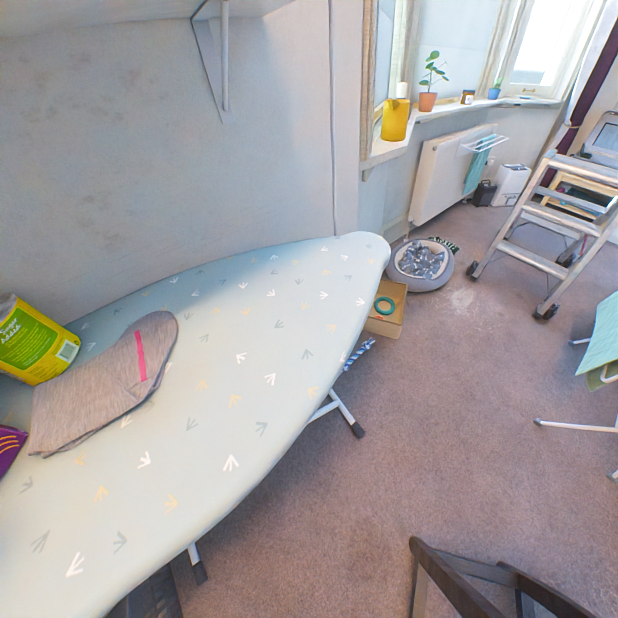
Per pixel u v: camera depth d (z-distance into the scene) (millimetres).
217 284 341
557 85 1612
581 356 1006
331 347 261
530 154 1977
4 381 219
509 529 602
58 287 283
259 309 304
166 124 280
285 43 316
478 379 970
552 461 723
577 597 468
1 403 200
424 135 1307
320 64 366
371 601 506
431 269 1334
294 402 217
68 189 244
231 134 339
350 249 393
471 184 1706
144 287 342
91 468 168
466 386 951
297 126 402
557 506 626
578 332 1101
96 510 146
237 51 286
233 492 166
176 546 138
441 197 1632
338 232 648
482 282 1398
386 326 1073
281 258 382
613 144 1604
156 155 290
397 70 872
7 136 184
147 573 126
